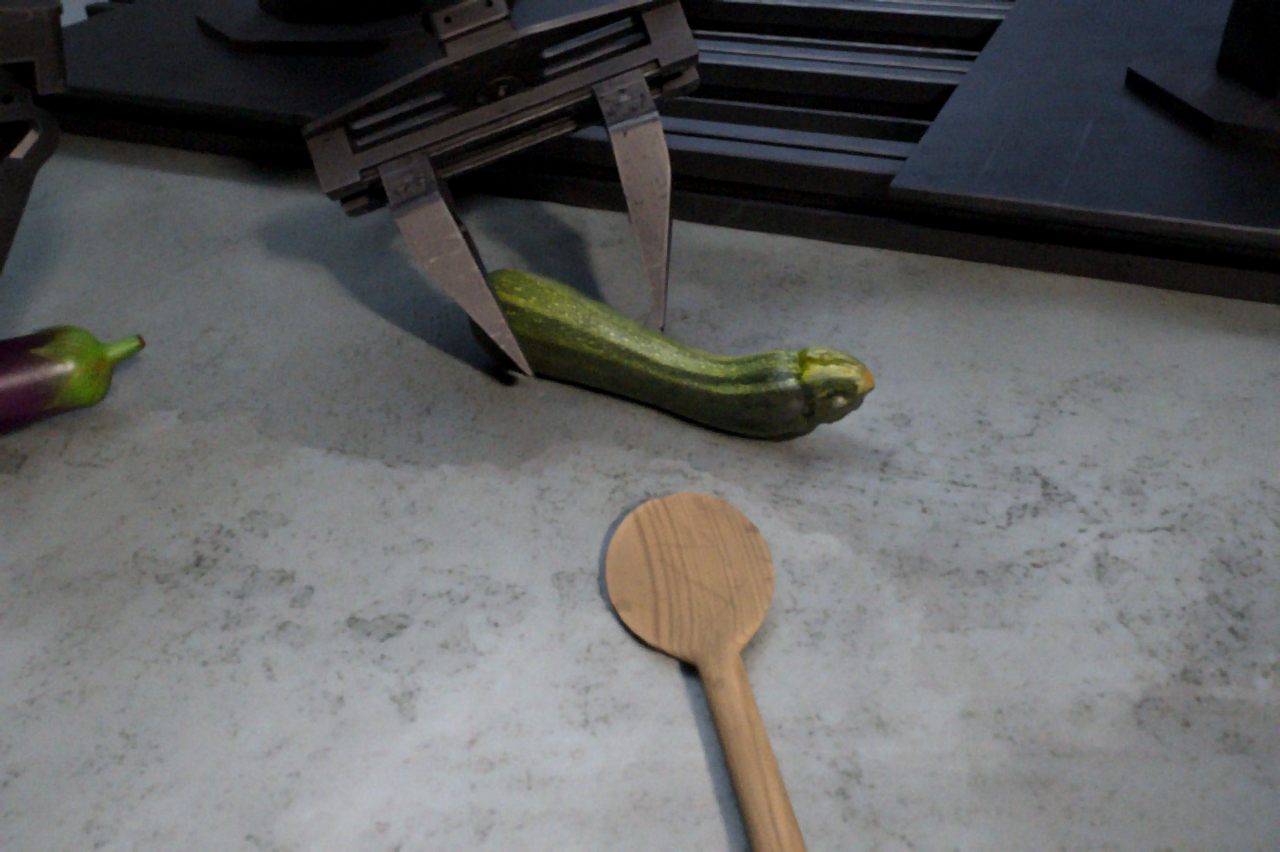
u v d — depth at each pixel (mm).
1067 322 499
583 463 428
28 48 332
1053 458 418
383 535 397
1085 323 497
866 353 485
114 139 748
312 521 406
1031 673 332
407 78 425
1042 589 361
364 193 463
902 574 370
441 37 419
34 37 332
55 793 311
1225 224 465
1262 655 334
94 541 402
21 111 369
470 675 341
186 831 299
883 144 571
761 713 324
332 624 362
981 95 607
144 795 310
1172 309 504
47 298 561
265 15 777
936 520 391
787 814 281
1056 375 464
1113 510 392
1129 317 500
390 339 512
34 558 395
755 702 315
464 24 419
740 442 435
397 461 434
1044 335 491
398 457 436
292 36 729
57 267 590
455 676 341
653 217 433
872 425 440
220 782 312
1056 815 292
